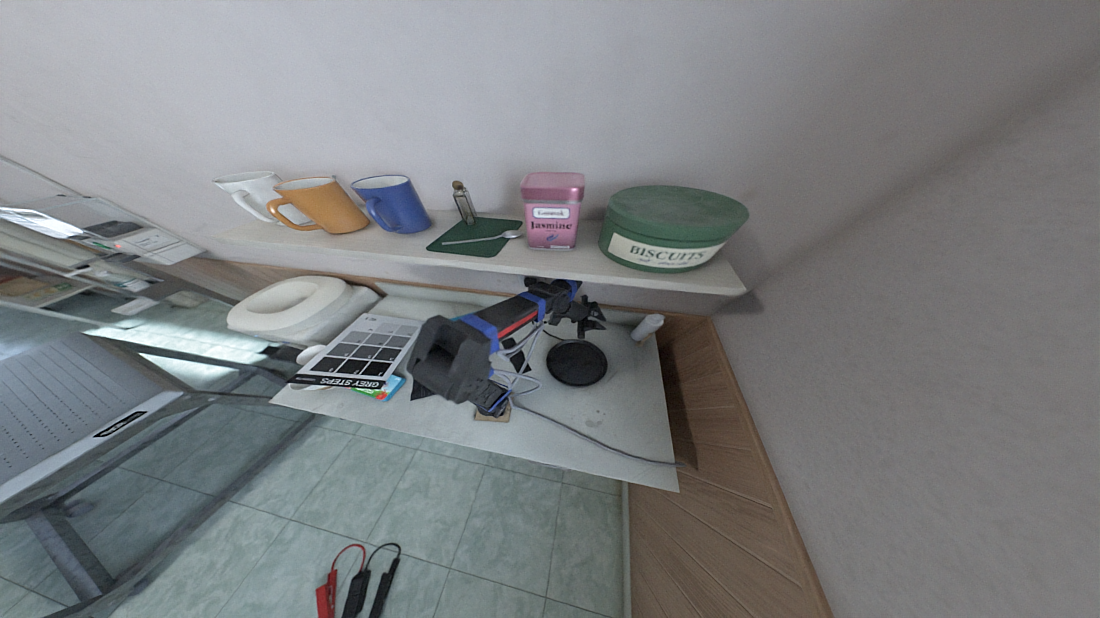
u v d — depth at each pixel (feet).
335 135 1.188
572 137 1.007
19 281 5.021
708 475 1.716
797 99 0.785
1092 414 0.551
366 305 2.685
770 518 1.212
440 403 1.843
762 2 0.631
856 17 0.627
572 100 0.892
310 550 2.955
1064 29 0.591
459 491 3.376
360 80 0.954
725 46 0.710
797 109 0.807
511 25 0.747
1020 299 0.669
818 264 1.259
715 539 1.535
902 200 0.969
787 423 1.251
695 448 1.926
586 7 0.689
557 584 2.730
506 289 2.355
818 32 0.658
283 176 1.502
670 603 1.843
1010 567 0.607
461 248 1.124
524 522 3.125
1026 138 0.712
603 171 1.116
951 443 0.733
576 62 0.797
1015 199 0.709
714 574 1.487
